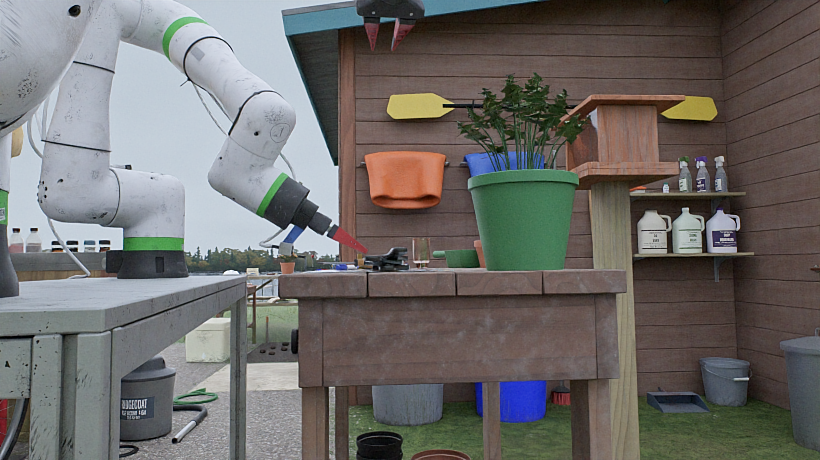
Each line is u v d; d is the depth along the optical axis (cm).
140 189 124.3
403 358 87.9
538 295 90.1
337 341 87.4
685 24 376.0
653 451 253.6
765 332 337.4
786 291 320.1
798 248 310.8
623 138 167.0
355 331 87.7
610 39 371.6
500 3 341.8
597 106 168.5
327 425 95.4
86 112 114.0
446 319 88.8
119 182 121.2
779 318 325.7
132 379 277.1
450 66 362.7
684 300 362.9
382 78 359.0
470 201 357.5
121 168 128.4
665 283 362.8
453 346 88.6
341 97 356.3
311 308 87.5
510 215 95.3
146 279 116.2
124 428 277.5
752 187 347.8
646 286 361.8
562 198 95.9
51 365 33.6
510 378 88.9
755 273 345.8
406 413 297.7
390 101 351.5
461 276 87.4
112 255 131.5
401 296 86.7
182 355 549.0
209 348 507.4
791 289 316.2
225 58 115.7
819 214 296.0
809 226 303.2
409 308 88.5
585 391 94.9
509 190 94.9
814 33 298.3
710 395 337.3
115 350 36.7
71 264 283.6
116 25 116.1
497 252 97.8
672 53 374.0
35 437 33.2
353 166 353.9
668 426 291.7
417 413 298.3
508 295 89.8
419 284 86.9
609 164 164.1
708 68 375.0
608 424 93.5
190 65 117.6
